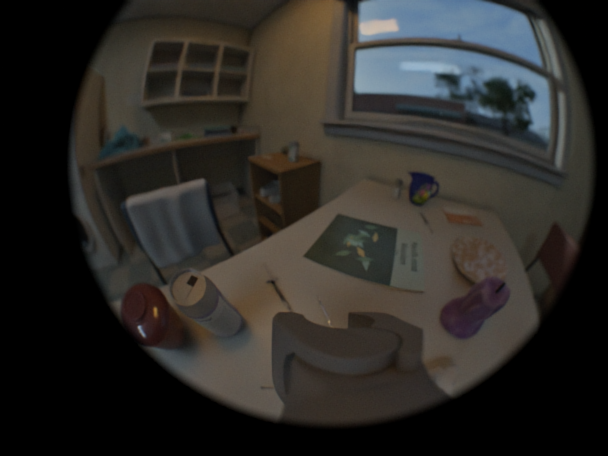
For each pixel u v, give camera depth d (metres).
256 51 1.315
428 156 0.625
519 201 0.328
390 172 0.754
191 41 0.676
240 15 0.974
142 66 0.416
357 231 0.384
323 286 0.221
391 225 0.417
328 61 0.831
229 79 1.422
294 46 0.970
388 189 0.685
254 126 1.496
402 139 0.675
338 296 0.200
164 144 0.729
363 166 0.841
